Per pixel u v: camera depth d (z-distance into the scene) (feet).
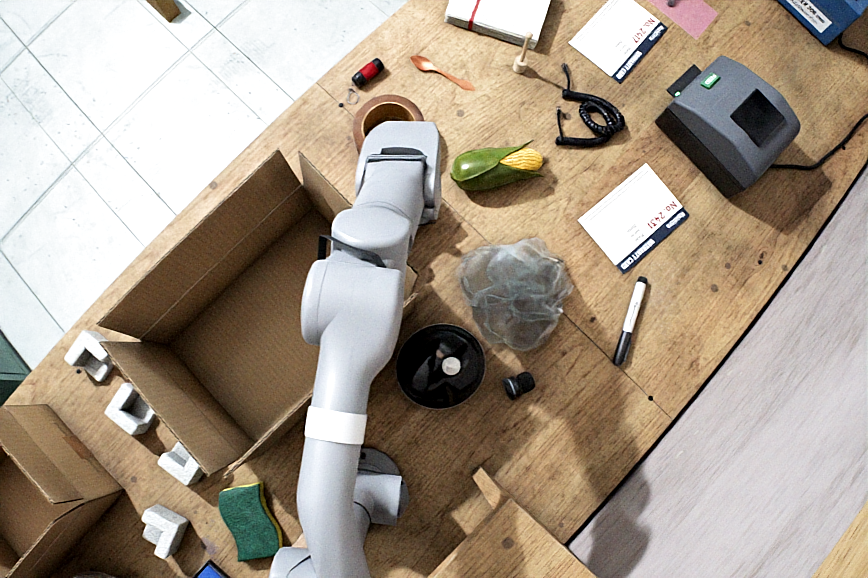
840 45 3.421
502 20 3.265
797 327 2.705
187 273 2.606
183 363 3.007
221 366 3.036
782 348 2.685
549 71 3.335
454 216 3.198
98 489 2.716
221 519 2.941
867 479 1.532
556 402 3.080
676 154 3.291
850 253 2.752
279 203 2.785
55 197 6.005
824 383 2.133
